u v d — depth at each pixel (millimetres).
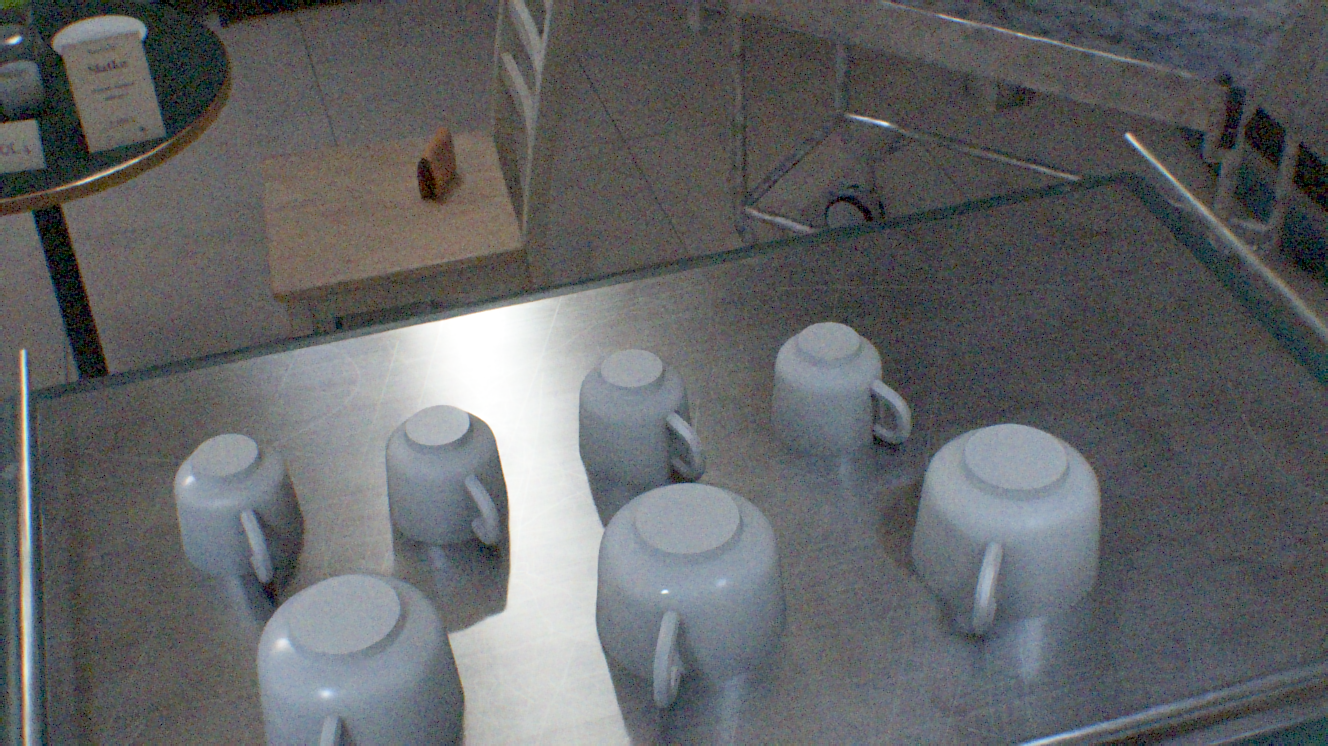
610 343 1038
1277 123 3713
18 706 836
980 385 994
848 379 933
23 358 986
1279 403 973
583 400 933
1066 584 848
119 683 840
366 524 922
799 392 937
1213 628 842
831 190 3740
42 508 941
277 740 787
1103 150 3828
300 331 2770
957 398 986
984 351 1019
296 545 910
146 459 969
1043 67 2587
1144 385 989
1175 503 912
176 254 3636
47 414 1004
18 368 979
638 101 4072
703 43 4284
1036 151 3835
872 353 949
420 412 909
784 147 3886
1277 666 822
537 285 2834
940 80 4098
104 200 3813
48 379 3318
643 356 940
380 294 2778
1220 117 2445
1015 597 845
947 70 4134
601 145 3920
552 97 2646
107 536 921
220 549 886
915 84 4087
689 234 3628
